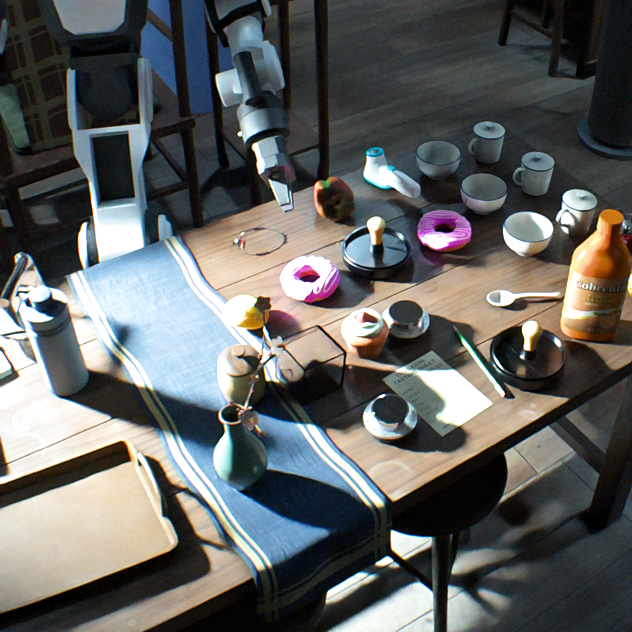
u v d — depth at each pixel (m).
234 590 1.093
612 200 3.148
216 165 3.096
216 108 2.942
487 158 1.932
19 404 1.278
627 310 1.606
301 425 1.325
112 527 1.126
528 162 1.833
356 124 3.391
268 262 1.619
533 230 1.737
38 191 2.875
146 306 1.491
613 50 3.177
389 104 3.530
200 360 1.407
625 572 1.961
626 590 1.921
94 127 2.396
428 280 1.623
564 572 1.951
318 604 1.375
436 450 1.317
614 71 3.210
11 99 2.503
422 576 1.735
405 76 3.723
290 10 4.148
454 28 4.131
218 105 2.941
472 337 1.517
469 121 3.482
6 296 1.301
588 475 2.186
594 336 1.524
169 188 2.665
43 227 2.729
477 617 1.838
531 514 2.077
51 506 1.134
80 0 1.552
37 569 1.046
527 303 1.598
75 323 1.437
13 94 2.543
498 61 3.905
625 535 2.046
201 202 2.920
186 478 1.219
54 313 1.224
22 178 2.280
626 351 1.522
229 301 1.479
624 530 2.058
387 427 1.305
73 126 1.709
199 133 3.249
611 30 3.150
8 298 1.301
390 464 1.287
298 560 1.141
